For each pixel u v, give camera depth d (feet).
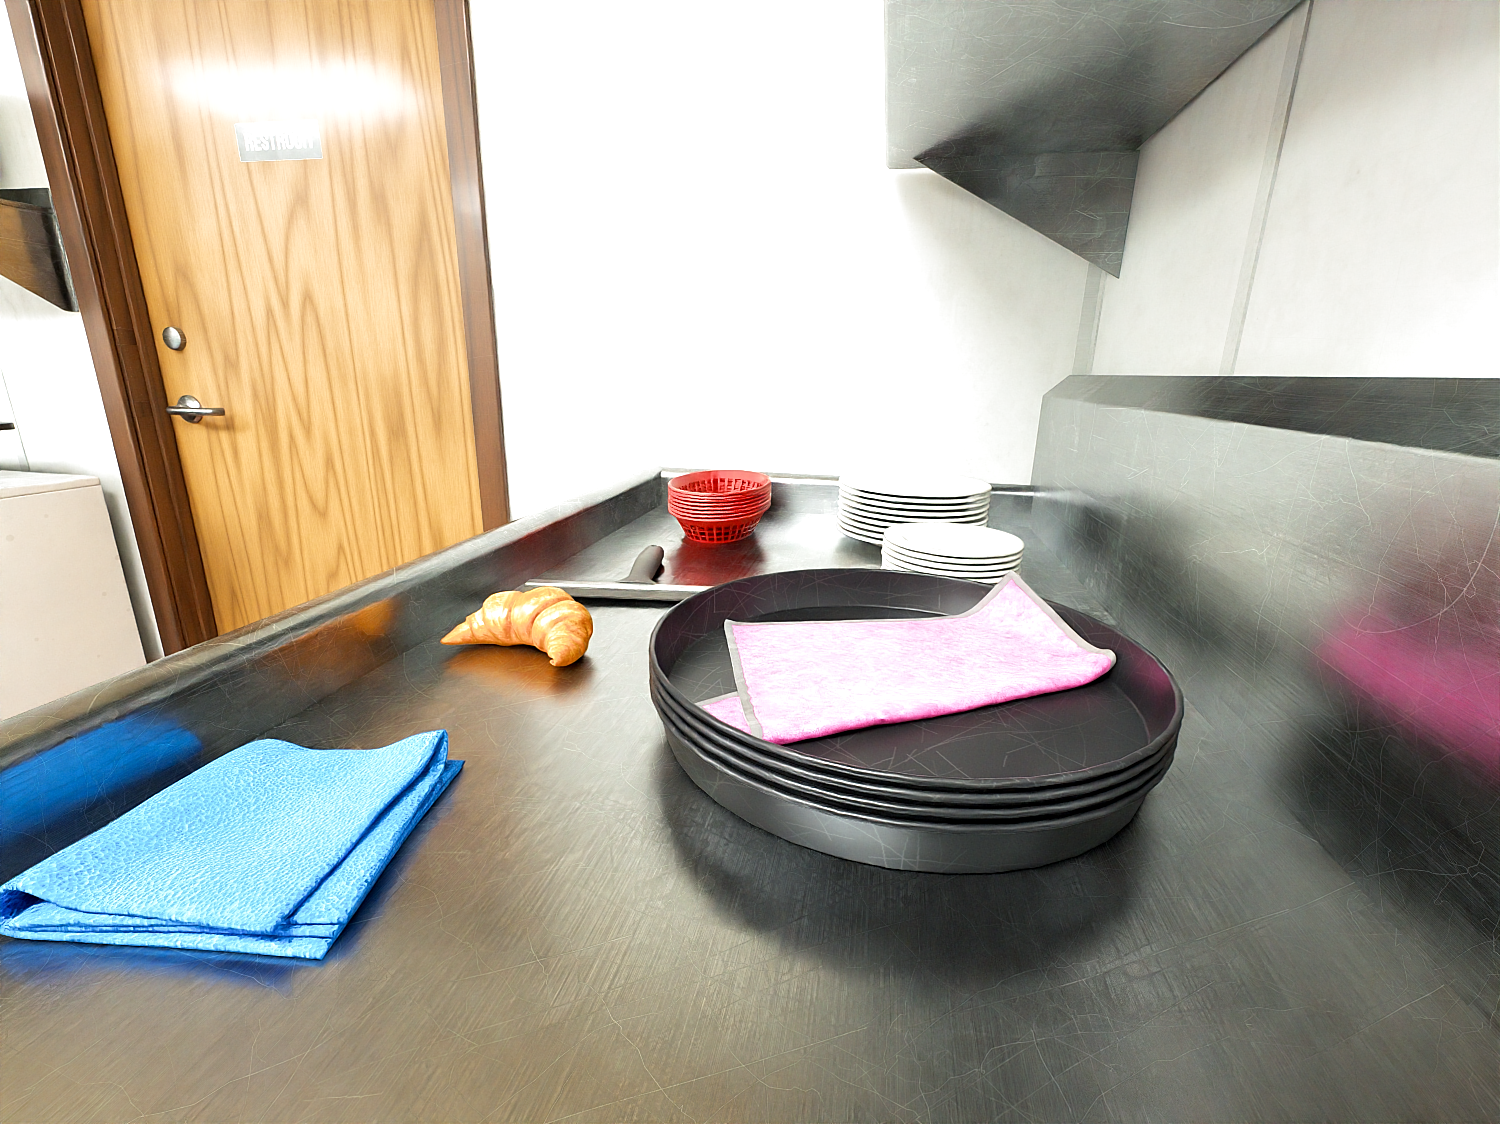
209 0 4.357
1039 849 1.138
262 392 5.079
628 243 4.030
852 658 1.758
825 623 2.016
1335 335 1.670
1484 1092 0.815
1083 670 1.655
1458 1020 0.907
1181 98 2.552
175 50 4.492
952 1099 0.794
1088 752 1.368
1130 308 3.131
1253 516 1.550
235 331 4.982
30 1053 0.824
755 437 4.198
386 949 0.981
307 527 5.334
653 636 1.595
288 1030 0.859
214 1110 0.766
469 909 1.056
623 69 3.778
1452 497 1.016
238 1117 0.759
